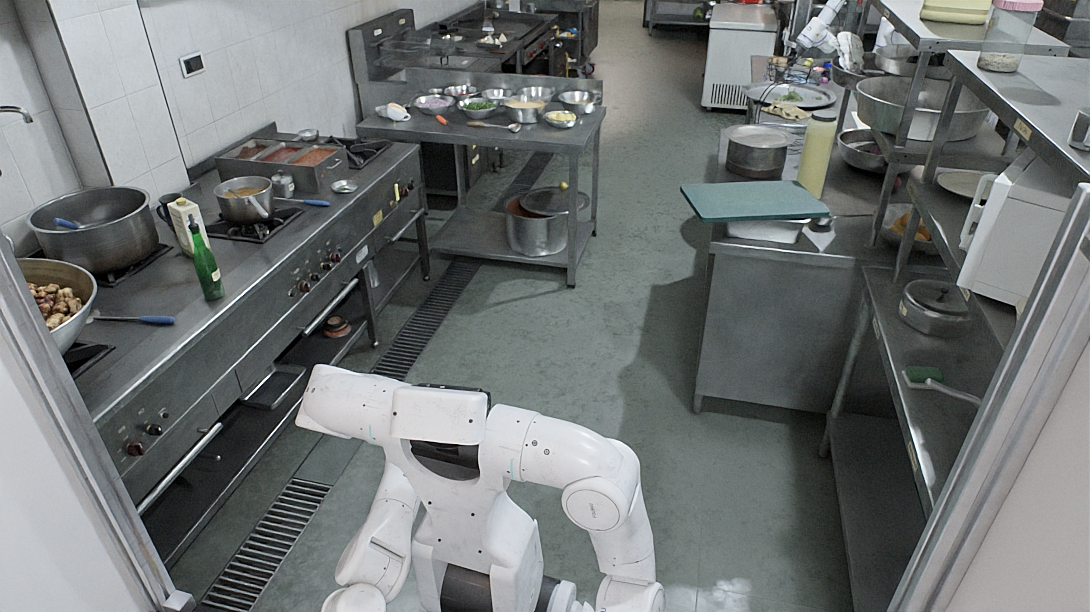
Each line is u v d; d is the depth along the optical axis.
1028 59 1.790
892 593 1.973
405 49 4.674
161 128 2.707
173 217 2.402
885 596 1.965
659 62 8.384
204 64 3.079
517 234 3.868
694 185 2.616
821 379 2.686
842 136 3.190
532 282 3.892
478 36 5.482
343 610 1.003
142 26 2.550
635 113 6.608
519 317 3.588
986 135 2.354
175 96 2.948
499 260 4.110
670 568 2.298
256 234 2.614
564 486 0.939
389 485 1.188
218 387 2.231
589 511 0.937
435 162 4.547
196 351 2.090
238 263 2.431
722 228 2.515
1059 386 0.581
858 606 1.938
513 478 0.962
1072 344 0.559
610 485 0.917
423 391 0.914
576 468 0.923
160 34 2.822
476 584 1.224
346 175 3.134
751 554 2.345
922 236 2.381
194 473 2.425
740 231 2.483
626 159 5.553
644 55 8.700
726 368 2.764
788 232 2.440
